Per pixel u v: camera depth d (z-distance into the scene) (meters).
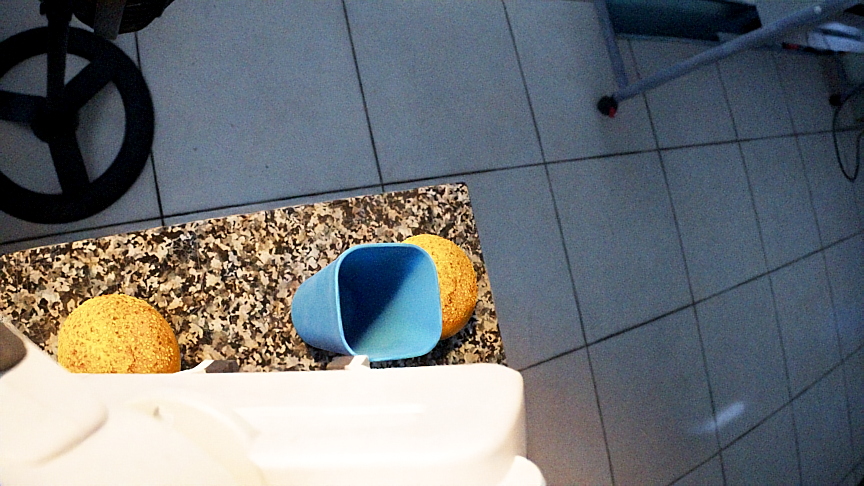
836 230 2.790
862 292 2.865
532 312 1.756
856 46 1.749
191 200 1.341
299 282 0.446
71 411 0.120
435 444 0.166
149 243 0.397
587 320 1.854
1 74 1.151
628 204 2.021
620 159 2.036
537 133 1.869
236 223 0.430
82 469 0.108
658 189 2.111
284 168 1.461
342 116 1.558
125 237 0.390
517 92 1.856
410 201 0.502
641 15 2.065
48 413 0.116
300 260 0.449
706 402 2.084
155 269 0.397
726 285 2.234
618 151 2.037
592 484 1.774
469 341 0.509
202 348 0.404
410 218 0.499
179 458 0.127
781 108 2.677
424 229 0.504
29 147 1.176
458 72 1.759
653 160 2.122
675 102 2.245
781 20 1.465
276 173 1.450
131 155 1.263
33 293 0.355
